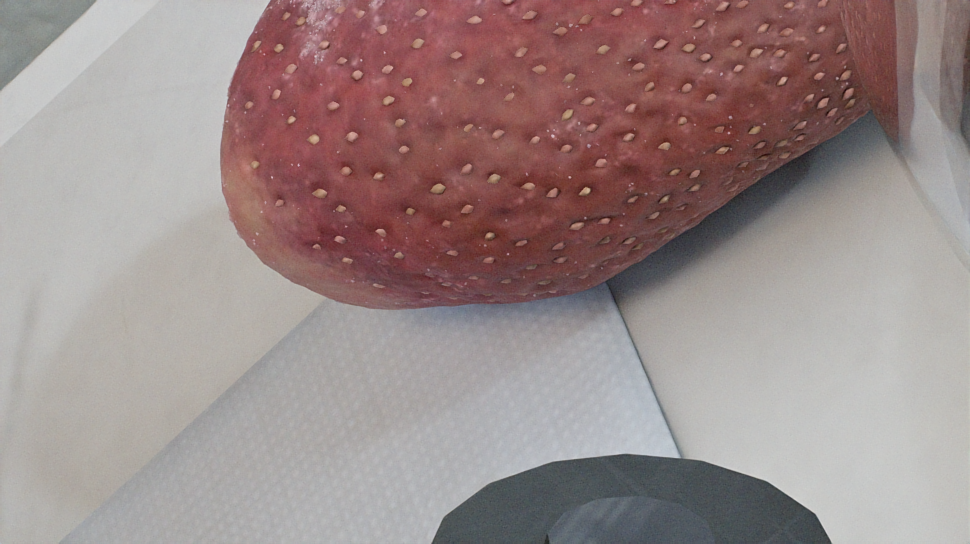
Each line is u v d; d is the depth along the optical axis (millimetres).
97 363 214
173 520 200
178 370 207
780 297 169
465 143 162
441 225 165
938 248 162
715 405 169
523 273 167
